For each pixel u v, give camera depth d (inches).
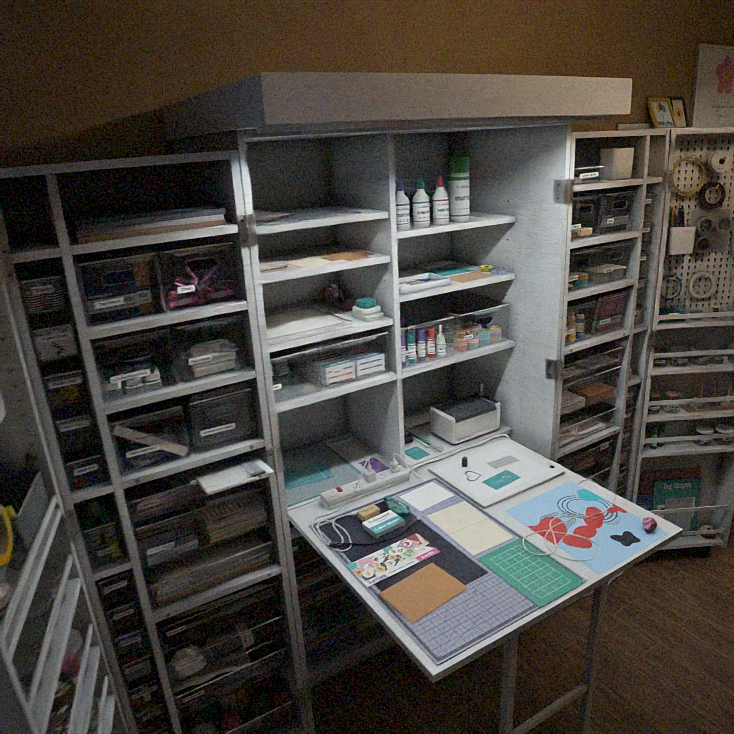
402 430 77.70
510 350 85.19
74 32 60.21
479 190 83.30
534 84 54.87
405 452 83.25
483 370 91.34
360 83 46.19
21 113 59.82
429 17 80.30
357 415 86.87
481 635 51.67
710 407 93.18
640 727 73.72
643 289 86.41
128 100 64.61
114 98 63.85
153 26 63.82
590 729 74.08
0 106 58.71
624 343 86.20
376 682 83.23
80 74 61.57
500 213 80.81
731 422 96.90
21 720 35.47
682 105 110.87
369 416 83.71
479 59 86.16
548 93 56.01
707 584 96.82
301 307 78.72
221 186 53.55
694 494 100.92
